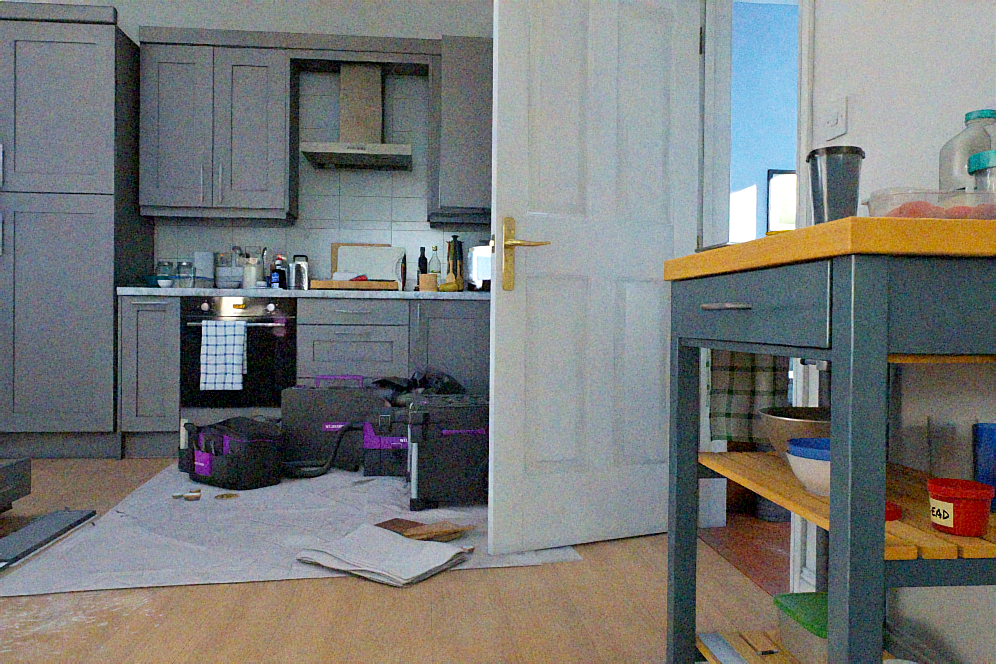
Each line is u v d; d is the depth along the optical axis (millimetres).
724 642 1511
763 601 2100
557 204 2543
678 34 2742
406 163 4613
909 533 973
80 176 3992
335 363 4127
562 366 2556
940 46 1461
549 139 2522
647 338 2706
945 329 923
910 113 1550
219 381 4002
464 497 3082
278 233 4664
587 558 2461
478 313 4197
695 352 1522
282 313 4098
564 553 2499
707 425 2832
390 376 4156
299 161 4672
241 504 3073
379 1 4713
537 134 2506
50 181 3979
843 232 895
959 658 1393
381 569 2230
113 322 4017
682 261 1457
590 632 1879
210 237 4626
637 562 2426
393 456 3652
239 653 1741
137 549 2484
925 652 1469
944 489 967
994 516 1064
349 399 3922
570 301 2566
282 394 3903
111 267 4012
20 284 3977
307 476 3605
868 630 903
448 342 4191
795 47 4968
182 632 1853
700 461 1519
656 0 2698
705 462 1492
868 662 904
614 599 2103
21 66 3965
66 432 4059
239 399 4082
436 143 4426
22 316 3980
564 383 2561
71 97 3990
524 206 2481
